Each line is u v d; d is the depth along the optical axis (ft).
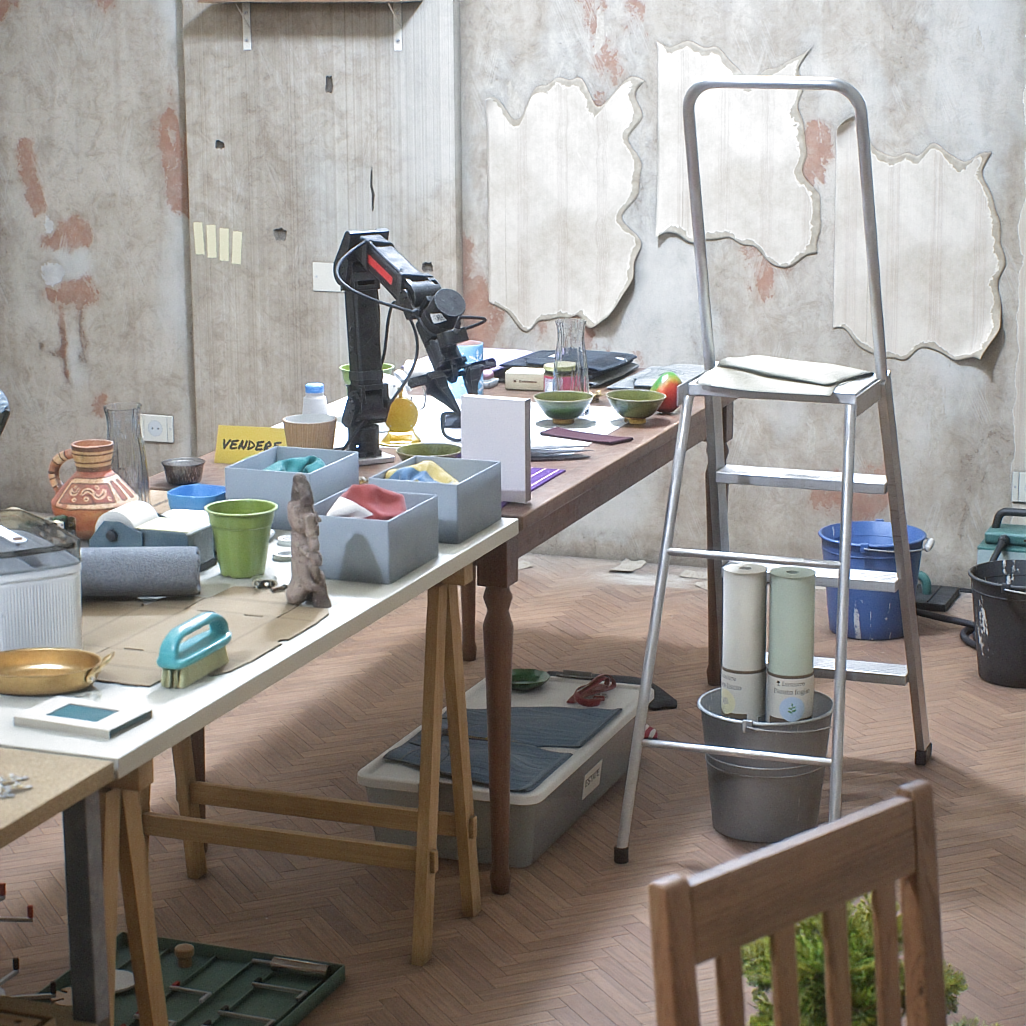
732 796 16.094
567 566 23.415
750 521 23.079
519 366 18.815
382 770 16.022
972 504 22.297
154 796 17.090
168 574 12.447
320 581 12.391
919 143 21.779
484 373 18.704
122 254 24.834
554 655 20.461
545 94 22.896
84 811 10.058
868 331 22.292
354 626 12.295
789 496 22.893
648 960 14.259
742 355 22.767
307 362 24.160
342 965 13.976
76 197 24.883
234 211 24.095
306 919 14.897
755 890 7.668
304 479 12.324
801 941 11.221
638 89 22.581
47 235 25.094
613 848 16.048
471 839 14.778
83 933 10.189
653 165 22.683
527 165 23.105
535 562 23.577
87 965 10.217
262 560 13.072
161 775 17.528
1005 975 14.001
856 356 22.388
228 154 23.988
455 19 22.936
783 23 21.980
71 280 25.105
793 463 22.812
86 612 12.360
